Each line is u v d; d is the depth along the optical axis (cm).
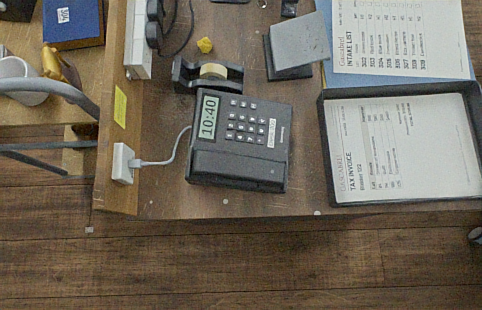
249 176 57.6
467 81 64.4
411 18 72.6
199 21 74.2
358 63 70.0
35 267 132.0
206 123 62.2
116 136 53.9
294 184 64.7
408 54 70.4
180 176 65.4
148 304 128.0
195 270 131.0
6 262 132.6
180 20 74.4
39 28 83.5
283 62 66.1
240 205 63.8
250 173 57.7
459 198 58.7
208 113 62.8
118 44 56.2
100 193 48.6
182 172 65.6
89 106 63.0
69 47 81.0
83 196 138.9
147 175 65.5
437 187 63.5
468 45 154.7
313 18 65.7
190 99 69.5
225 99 64.2
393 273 129.8
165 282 130.0
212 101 63.5
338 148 65.7
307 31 65.6
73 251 133.4
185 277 130.4
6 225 136.3
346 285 128.9
